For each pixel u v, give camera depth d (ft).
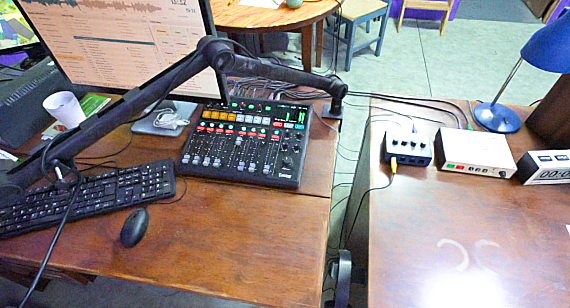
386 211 2.522
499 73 7.909
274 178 2.627
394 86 7.596
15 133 2.980
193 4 2.173
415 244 2.331
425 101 3.439
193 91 2.783
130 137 3.122
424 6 8.745
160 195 2.605
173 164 2.805
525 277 2.161
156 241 2.374
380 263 2.239
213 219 2.494
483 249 2.299
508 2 10.687
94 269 2.238
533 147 2.966
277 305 2.062
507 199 2.584
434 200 2.586
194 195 2.649
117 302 4.370
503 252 2.282
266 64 2.337
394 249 2.307
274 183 2.633
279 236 2.389
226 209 2.553
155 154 2.966
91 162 2.910
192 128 3.197
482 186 2.674
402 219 2.472
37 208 2.504
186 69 2.055
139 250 2.328
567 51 2.307
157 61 2.602
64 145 1.844
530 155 2.557
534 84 7.588
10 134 2.941
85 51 2.656
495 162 2.662
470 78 7.780
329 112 3.285
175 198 2.631
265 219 2.488
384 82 7.709
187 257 2.287
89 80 2.907
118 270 2.231
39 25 2.537
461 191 2.642
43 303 4.375
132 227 2.338
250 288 2.136
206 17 2.224
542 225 2.423
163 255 2.300
